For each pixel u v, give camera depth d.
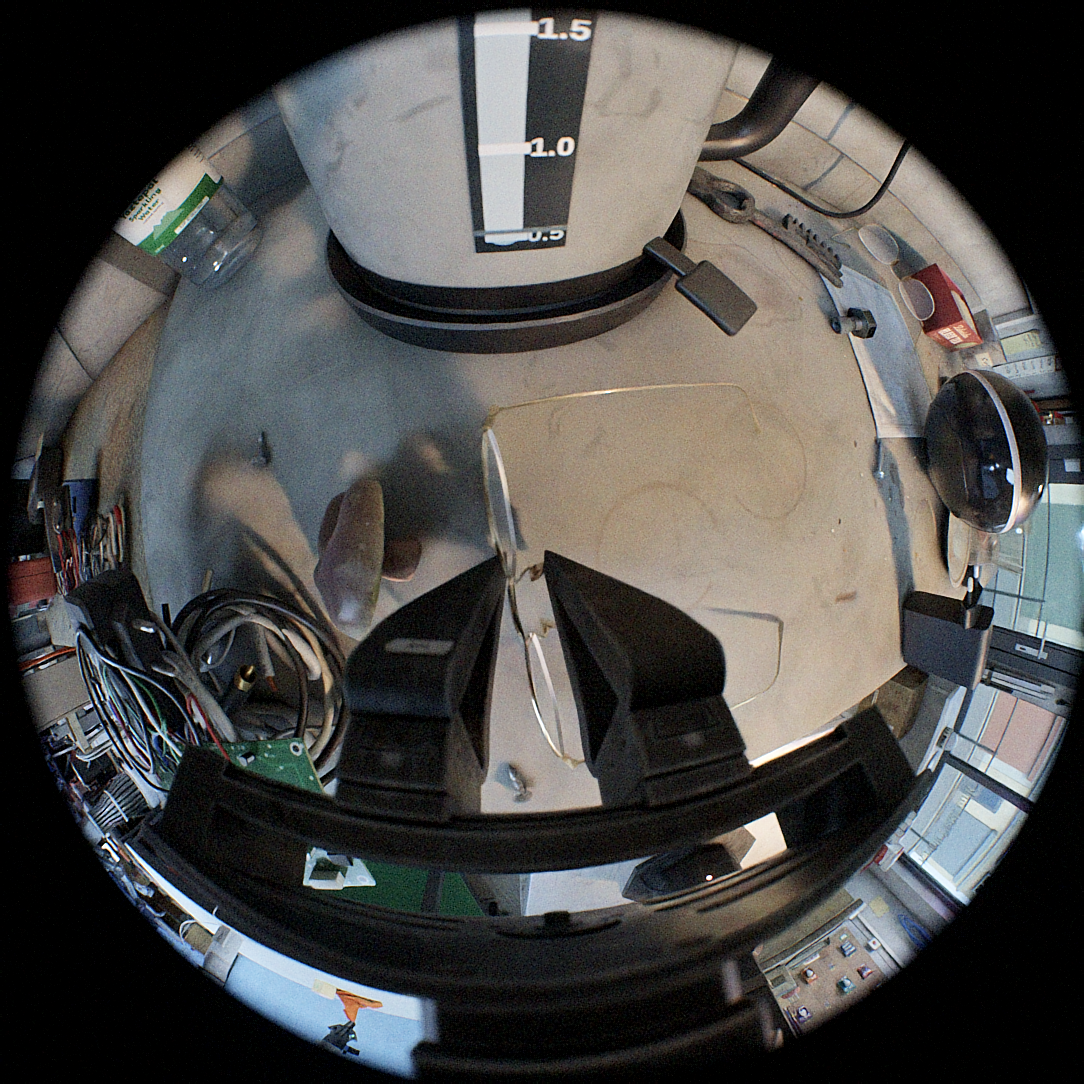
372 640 0.054
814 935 0.286
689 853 0.298
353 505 0.087
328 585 0.087
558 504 0.132
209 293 0.095
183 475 0.110
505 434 0.127
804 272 0.130
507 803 0.144
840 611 0.152
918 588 0.164
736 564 0.141
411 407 0.122
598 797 0.149
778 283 0.129
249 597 0.099
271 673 0.104
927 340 0.147
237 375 0.109
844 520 0.147
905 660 0.161
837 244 0.129
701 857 0.288
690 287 0.087
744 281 0.128
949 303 0.091
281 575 0.123
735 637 0.145
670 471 0.134
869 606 0.156
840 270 0.130
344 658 0.123
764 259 0.127
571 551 0.134
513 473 0.129
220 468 0.114
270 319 0.107
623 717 0.053
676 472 0.135
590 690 0.085
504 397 0.126
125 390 0.116
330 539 0.090
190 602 0.088
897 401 0.144
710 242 0.124
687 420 0.133
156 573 0.112
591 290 0.103
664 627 0.060
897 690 1.024
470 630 0.063
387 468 0.124
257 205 0.086
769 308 0.131
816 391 0.138
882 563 0.154
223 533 0.117
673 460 0.134
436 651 0.052
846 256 0.131
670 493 0.135
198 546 0.116
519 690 0.138
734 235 0.124
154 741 0.050
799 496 0.142
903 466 0.150
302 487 0.121
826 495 0.144
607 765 0.063
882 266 0.135
